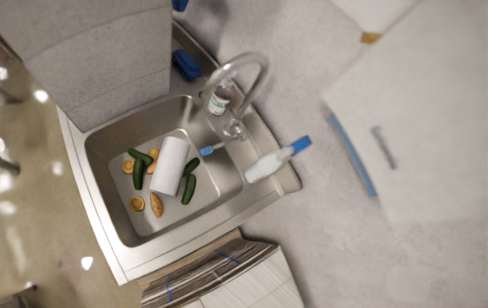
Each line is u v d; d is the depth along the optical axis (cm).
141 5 29.4
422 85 9.7
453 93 7.4
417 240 19.4
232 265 72.7
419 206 13.6
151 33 37.8
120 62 42.4
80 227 130.6
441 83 8.0
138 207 77.8
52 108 156.8
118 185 83.4
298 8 24.7
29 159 143.4
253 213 56.0
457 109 7.5
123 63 43.2
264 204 56.8
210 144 71.4
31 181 138.4
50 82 36.2
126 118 65.0
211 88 31.9
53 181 138.8
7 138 148.9
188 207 81.6
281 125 49.7
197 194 83.0
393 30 9.8
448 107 8.2
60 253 125.1
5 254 121.8
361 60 14.9
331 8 19.3
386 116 15.0
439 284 15.5
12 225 128.4
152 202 77.1
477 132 6.5
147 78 53.2
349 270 39.6
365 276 33.8
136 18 32.1
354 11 16.4
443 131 9.2
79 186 57.2
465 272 11.7
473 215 7.8
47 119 153.6
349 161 31.8
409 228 20.8
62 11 22.9
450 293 13.7
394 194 17.0
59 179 139.3
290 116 44.5
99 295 118.5
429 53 7.9
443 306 14.6
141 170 79.0
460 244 12.4
